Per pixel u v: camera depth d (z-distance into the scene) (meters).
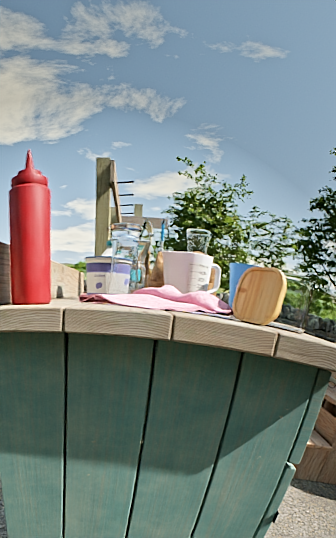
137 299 0.389
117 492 0.465
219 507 0.437
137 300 0.386
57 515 0.517
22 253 0.330
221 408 0.359
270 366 0.314
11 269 0.352
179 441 0.397
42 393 0.406
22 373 0.396
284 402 0.331
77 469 0.459
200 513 0.453
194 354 0.333
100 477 0.457
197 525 0.464
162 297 0.434
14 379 0.403
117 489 0.462
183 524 0.469
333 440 1.403
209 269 0.480
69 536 0.537
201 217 4.897
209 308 0.401
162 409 0.380
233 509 0.432
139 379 0.366
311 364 0.277
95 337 0.351
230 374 0.333
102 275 0.610
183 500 0.445
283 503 1.389
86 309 0.313
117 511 0.484
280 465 0.376
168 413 0.381
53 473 0.472
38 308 0.323
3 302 0.396
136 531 0.498
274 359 0.308
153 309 0.345
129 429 0.406
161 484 0.440
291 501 1.401
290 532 1.208
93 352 0.361
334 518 1.268
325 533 1.184
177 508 0.455
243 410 0.352
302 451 0.358
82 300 0.457
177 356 0.339
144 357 0.350
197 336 0.300
